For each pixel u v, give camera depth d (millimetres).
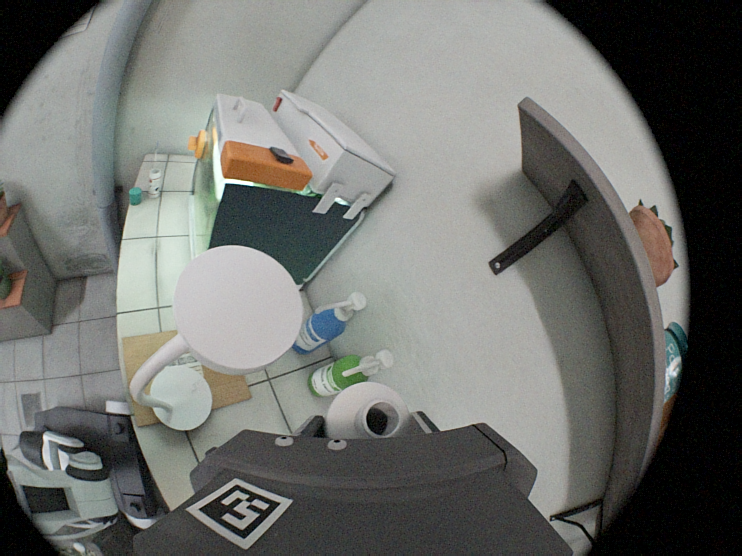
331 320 396
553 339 182
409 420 108
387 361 322
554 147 74
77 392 483
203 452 275
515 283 230
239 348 122
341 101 421
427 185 318
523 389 217
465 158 253
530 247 200
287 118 334
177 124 485
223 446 54
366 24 269
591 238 90
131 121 356
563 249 161
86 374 562
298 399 435
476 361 286
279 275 164
